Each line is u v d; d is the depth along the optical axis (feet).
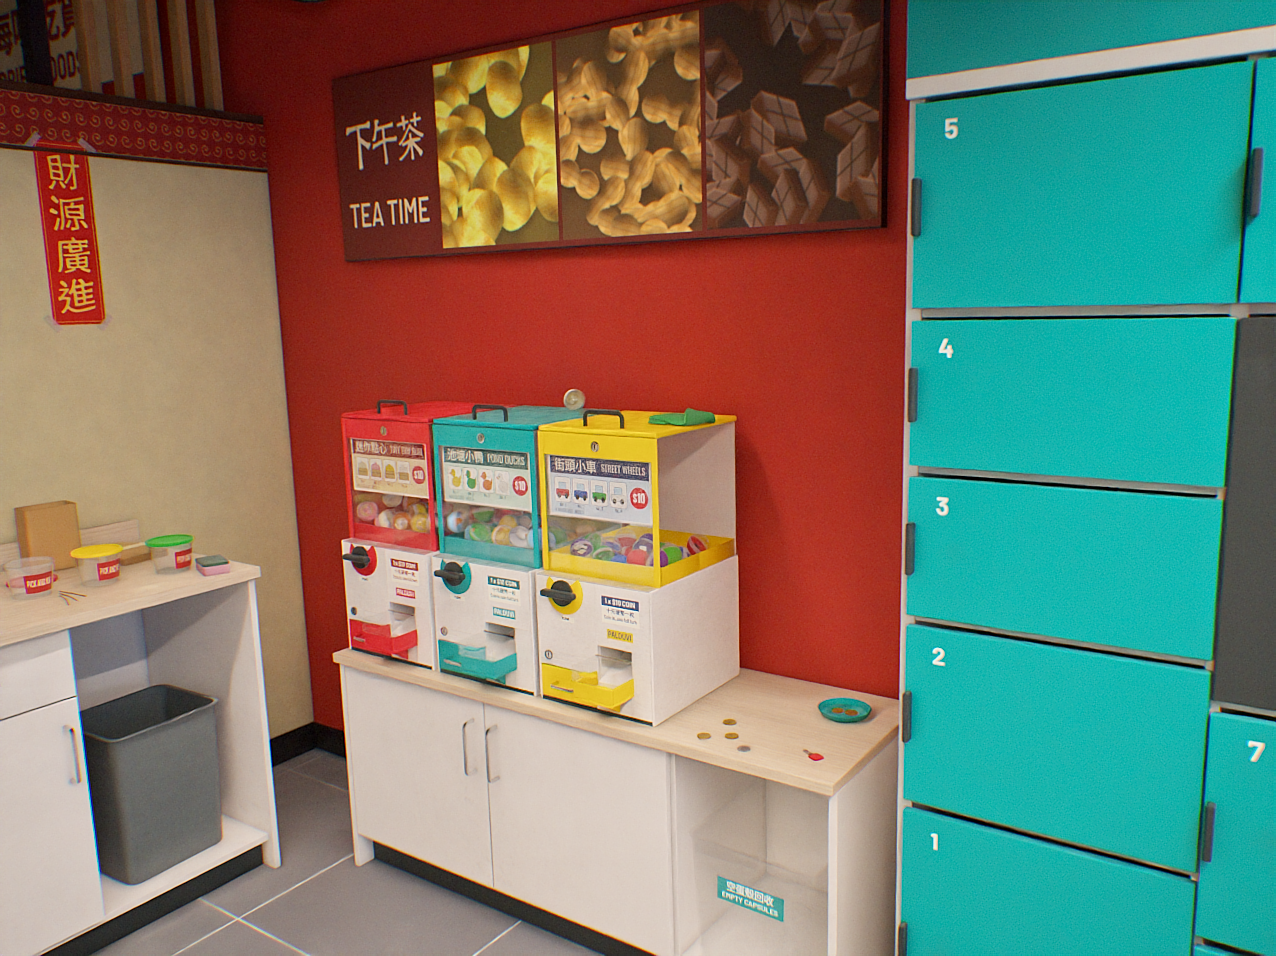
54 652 7.689
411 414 8.661
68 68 12.705
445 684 8.306
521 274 9.171
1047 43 5.022
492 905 8.746
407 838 8.996
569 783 7.784
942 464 5.630
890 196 7.177
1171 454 4.990
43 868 7.745
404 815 8.970
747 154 7.635
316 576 11.529
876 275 7.322
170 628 9.846
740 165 7.682
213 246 10.486
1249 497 4.833
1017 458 5.401
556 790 7.873
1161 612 5.126
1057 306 5.242
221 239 10.552
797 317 7.719
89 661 9.729
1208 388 4.858
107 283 9.641
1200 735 5.114
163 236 10.048
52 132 9.141
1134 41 4.811
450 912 8.705
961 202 5.358
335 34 10.031
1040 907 5.710
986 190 5.279
